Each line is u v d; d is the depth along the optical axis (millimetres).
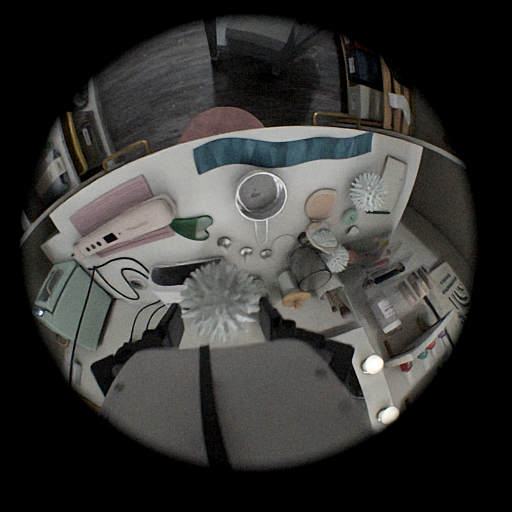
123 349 65
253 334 393
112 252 294
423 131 431
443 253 428
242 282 124
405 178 269
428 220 621
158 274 360
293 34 271
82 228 235
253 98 642
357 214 312
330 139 209
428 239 520
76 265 343
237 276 143
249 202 276
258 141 205
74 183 398
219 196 259
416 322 291
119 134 611
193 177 230
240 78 556
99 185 196
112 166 624
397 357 214
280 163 234
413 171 255
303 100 660
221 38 282
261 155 219
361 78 387
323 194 274
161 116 622
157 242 302
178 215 270
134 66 355
